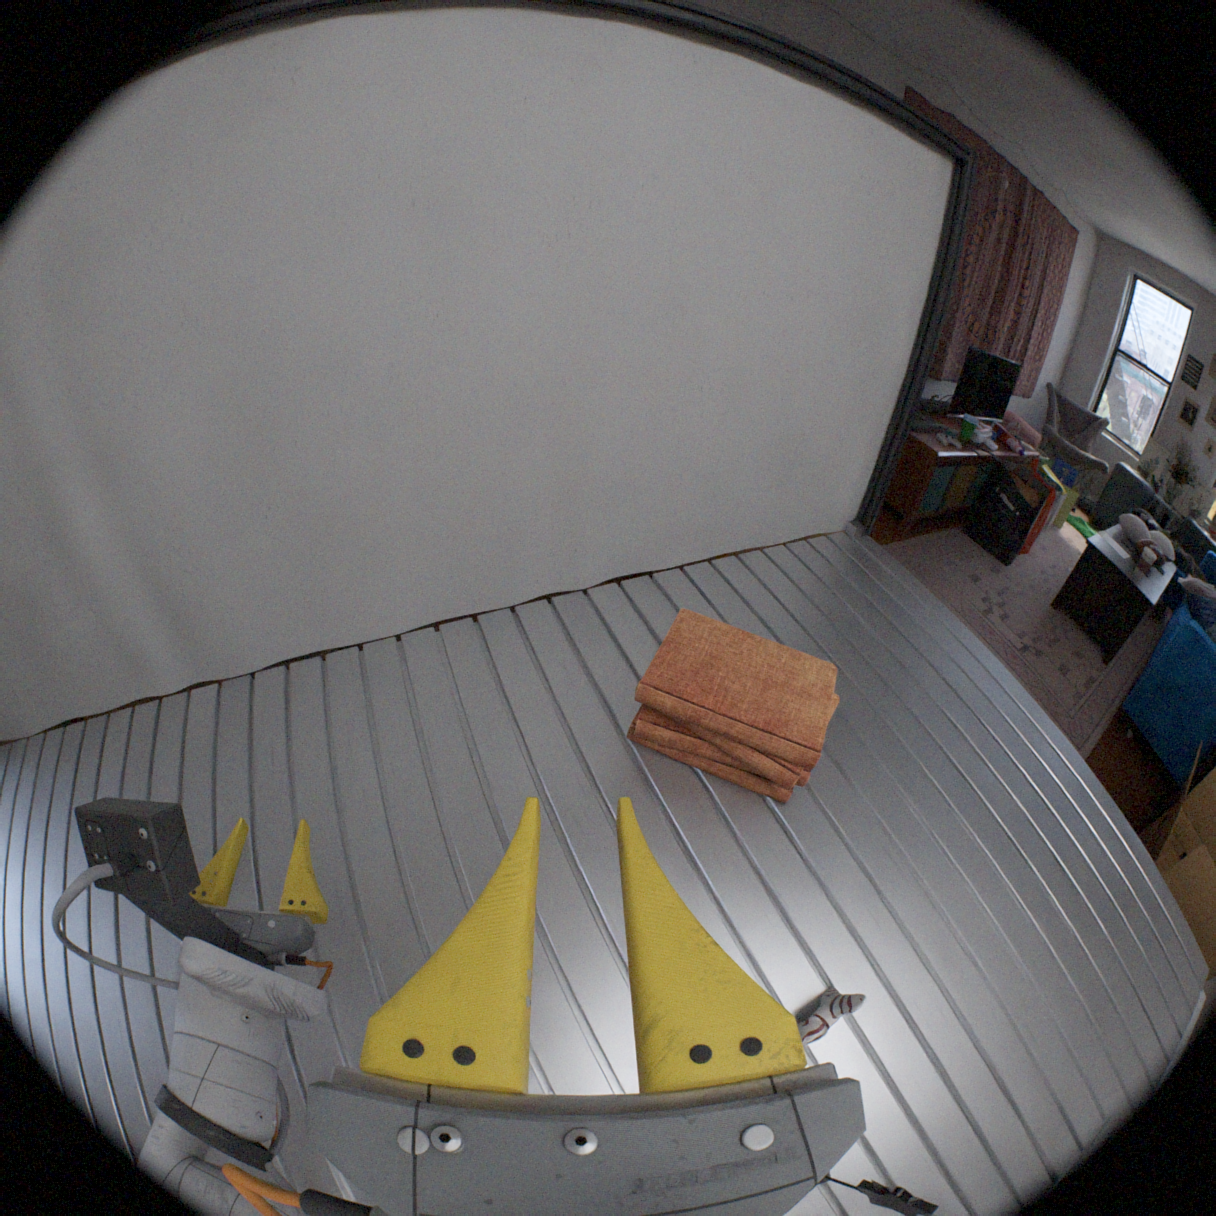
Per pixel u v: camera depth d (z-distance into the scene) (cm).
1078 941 39.7
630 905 11.2
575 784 58.3
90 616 45.8
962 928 44.4
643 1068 7.4
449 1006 8.2
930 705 69.8
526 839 13.0
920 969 41.5
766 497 87.4
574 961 43.4
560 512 71.8
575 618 78.0
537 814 14.1
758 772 54.1
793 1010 39.7
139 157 18.1
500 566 73.0
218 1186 7.6
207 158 23.1
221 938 20.9
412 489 59.7
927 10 64.5
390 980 39.4
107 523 41.1
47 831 37.9
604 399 62.0
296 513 54.1
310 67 21.1
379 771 57.9
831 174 48.3
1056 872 47.8
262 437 46.3
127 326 29.6
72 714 51.3
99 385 31.3
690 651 60.0
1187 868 55.4
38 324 22.0
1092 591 189.1
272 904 42.4
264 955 23.4
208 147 22.2
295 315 39.5
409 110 29.5
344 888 45.6
